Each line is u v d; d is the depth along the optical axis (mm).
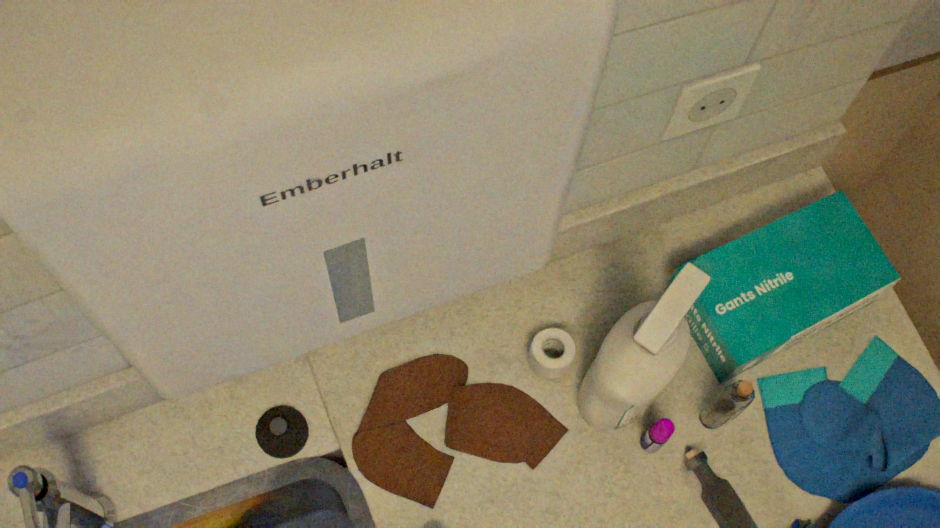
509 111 434
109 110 352
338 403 914
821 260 929
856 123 1020
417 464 889
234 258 457
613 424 877
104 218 379
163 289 456
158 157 359
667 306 723
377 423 891
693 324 940
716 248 930
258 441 889
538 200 538
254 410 908
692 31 690
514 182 505
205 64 362
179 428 897
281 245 465
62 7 373
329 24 372
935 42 895
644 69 717
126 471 876
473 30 378
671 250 996
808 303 908
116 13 372
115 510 857
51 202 353
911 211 1164
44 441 876
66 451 881
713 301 905
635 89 741
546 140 475
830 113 950
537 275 978
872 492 893
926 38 877
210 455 887
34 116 350
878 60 872
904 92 990
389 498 878
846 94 919
